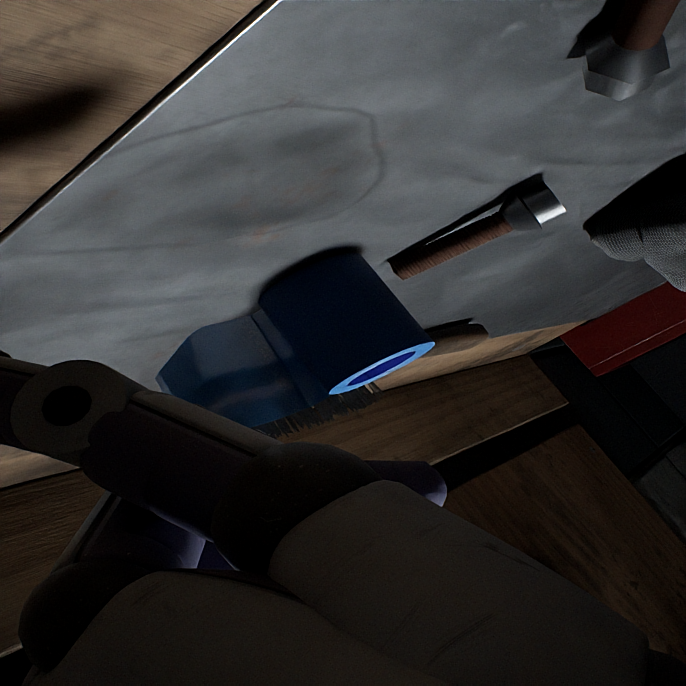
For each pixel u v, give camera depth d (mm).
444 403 880
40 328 268
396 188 296
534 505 871
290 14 171
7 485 466
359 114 228
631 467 1191
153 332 324
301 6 170
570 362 1319
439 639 99
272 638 102
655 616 882
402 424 795
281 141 222
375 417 771
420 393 860
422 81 227
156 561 125
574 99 293
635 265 780
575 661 98
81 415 135
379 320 327
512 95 264
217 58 174
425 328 588
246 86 189
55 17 145
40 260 224
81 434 134
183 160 208
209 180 225
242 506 120
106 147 188
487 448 938
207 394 330
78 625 111
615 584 872
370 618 102
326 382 334
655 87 320
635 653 101
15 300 240
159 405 135
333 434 709
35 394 139
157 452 128
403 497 119
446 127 264
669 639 868
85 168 191
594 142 352
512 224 364
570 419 1160
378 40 196
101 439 132
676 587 964
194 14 161
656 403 1476
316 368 335
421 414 832
